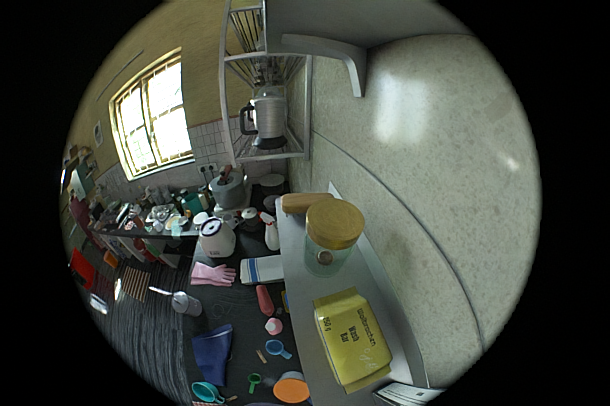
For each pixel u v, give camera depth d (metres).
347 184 0.219
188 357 0.177
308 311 0.124
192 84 0.621
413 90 0.064
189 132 0.867
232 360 0.255
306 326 0.109
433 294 0.060
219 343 0.308
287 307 0.514
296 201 0.229
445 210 0.063
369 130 0.140
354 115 0.162
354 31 0.054
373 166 0.148
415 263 0.089
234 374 0.191
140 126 0.677
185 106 0.718
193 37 0.305
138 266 0.984
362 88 0.122
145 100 0.515
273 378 0.212
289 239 0.209
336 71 0.168
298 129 0.564
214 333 0.346
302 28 0.061
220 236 0.633
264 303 0.465
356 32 0.055
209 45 0.435
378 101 0.110
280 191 1.209
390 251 0.126
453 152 0.050
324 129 0.280
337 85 0.181
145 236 0.713
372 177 0.152
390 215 0.127
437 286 0.059
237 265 0.678
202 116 0.831
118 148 0.558
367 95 0.123
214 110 0.834
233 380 0.159
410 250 0.098
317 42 0.081
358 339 0.075
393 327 0.091
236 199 0.905
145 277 0.913
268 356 0.308
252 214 0.820
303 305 0.130
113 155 0.533
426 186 0.080
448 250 0.057
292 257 0.184
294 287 0.149
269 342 0.346
